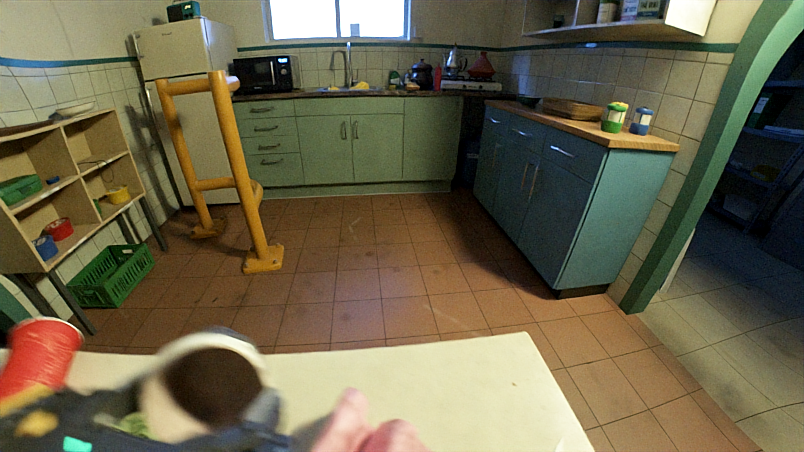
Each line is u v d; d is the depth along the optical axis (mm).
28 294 942
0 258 817
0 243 785
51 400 95
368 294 1446
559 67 1686
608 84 1321
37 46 976
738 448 712
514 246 1834
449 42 2375
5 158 876
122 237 1633
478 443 240
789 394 846
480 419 260
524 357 320
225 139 1243
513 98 2259
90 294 1209
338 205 2345
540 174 1404
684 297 1381
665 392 928
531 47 1957
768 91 1887
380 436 220
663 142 987
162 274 1532
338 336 1215
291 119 2063
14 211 757
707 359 1026
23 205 790
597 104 1416
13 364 206
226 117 1194
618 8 1158
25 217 962
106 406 113
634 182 1060
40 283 1026
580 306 1363
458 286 1504
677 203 1016
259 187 1681
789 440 724
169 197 2160
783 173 1687
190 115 1879
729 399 855
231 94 2100
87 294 1207
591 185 1062
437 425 256
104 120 1286
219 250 1761
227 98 1168
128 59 1603
